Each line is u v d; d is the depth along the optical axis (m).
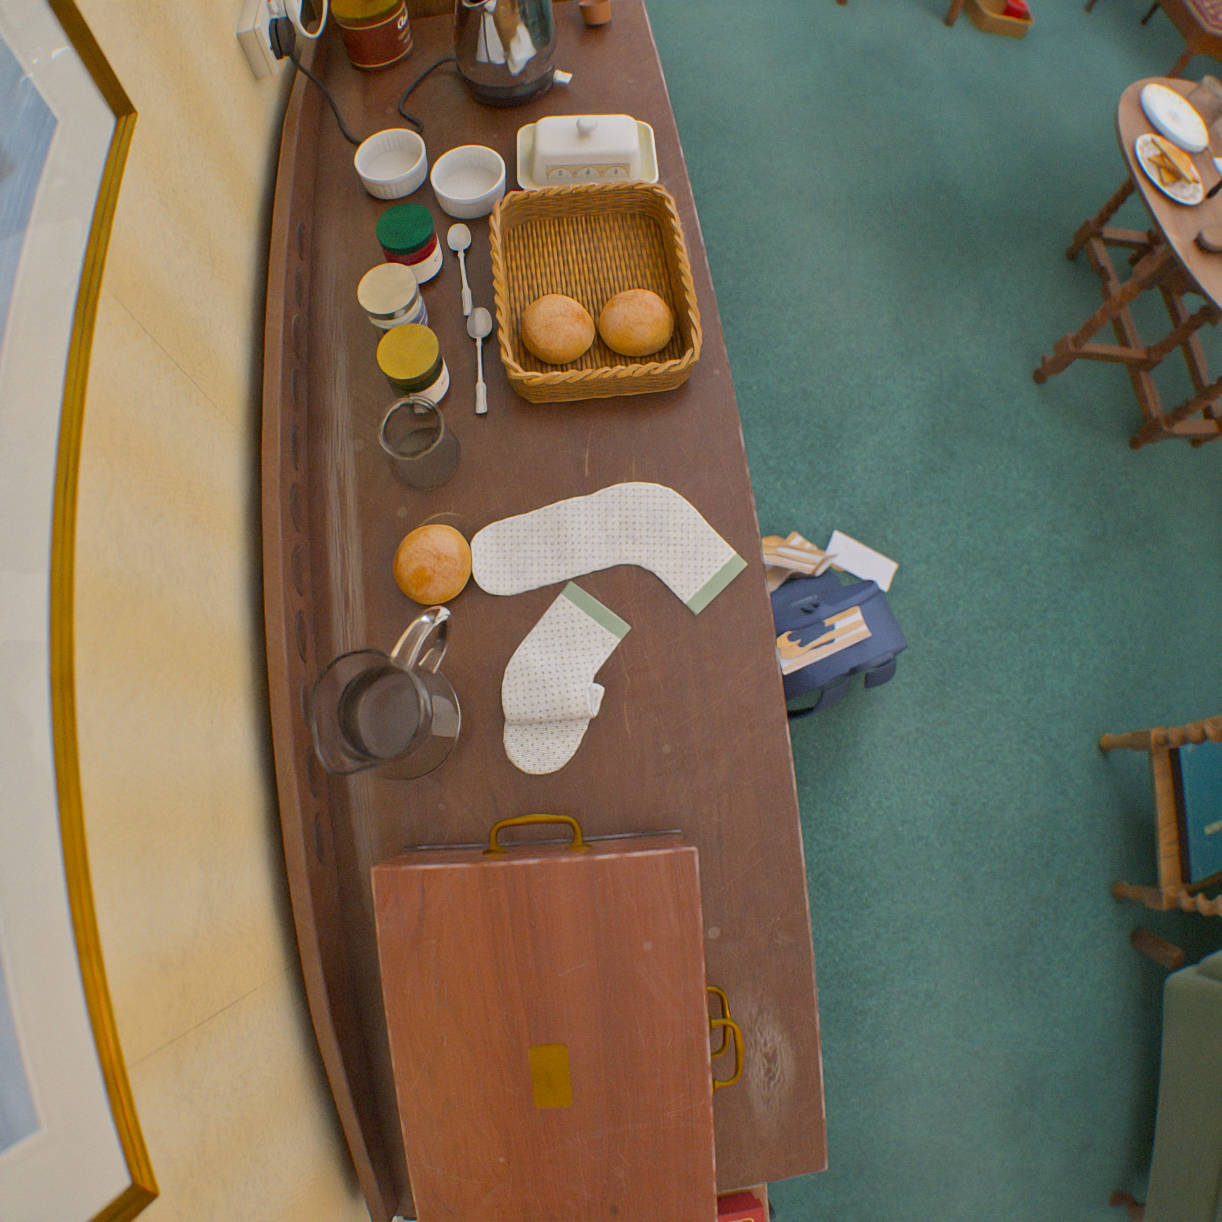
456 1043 0.649
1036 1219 1.547
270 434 0.798
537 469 0.899
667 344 0.919
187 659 0.641
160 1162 0.417
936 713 1.781
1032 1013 1.657
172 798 0.577
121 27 0.483
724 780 0.846
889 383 1.916
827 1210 1.570
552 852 0.732
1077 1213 1.545
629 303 0.874
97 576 0.503
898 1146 1.600
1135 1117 1.594
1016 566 1.843
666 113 0.992
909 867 1.721
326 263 0.944
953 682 1.793
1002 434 1.901
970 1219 1.555
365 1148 0.711
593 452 0.904
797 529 1.847
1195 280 1.210
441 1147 0.631
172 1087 0.468
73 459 0.441
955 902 1.707
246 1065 0.597
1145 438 1.821
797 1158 0.772
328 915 0.764
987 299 1.970
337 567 0.878
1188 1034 1.366
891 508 1.861
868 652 1.413
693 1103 0.642
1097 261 1.864
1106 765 1.762
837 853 1.726
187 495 0.669
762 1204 0.922
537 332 0.875
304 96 0.901
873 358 1.927
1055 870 1.718
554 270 0.934
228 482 0.771
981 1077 1.629
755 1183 0.767
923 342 1.939
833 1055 1.644
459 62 0.924
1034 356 1.944
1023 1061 1.635
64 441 0.436
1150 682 1.799
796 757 1.761
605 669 0.864
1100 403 1.927
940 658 1.802
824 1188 1.582
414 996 0.656
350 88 0.998
